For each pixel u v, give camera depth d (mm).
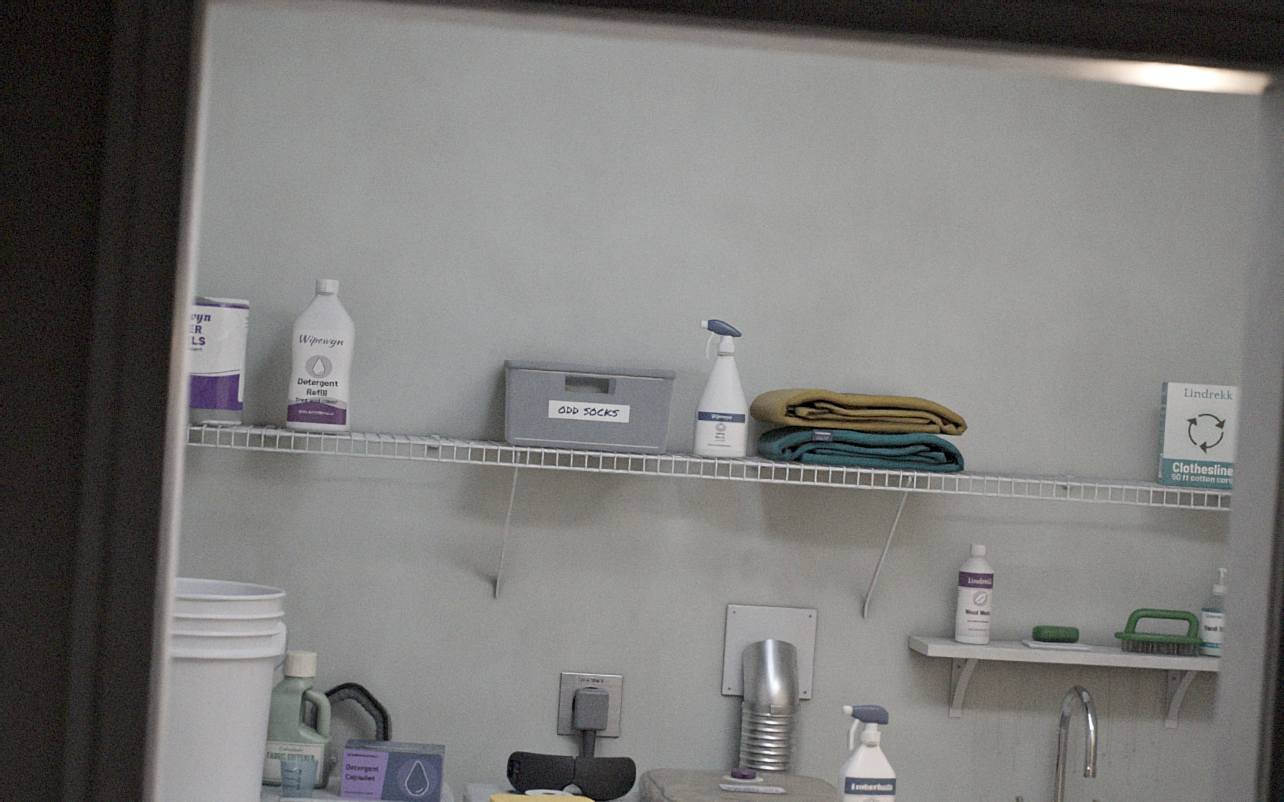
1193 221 5131
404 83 4942
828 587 5057
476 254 4964
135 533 2228
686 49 5005
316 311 4755
